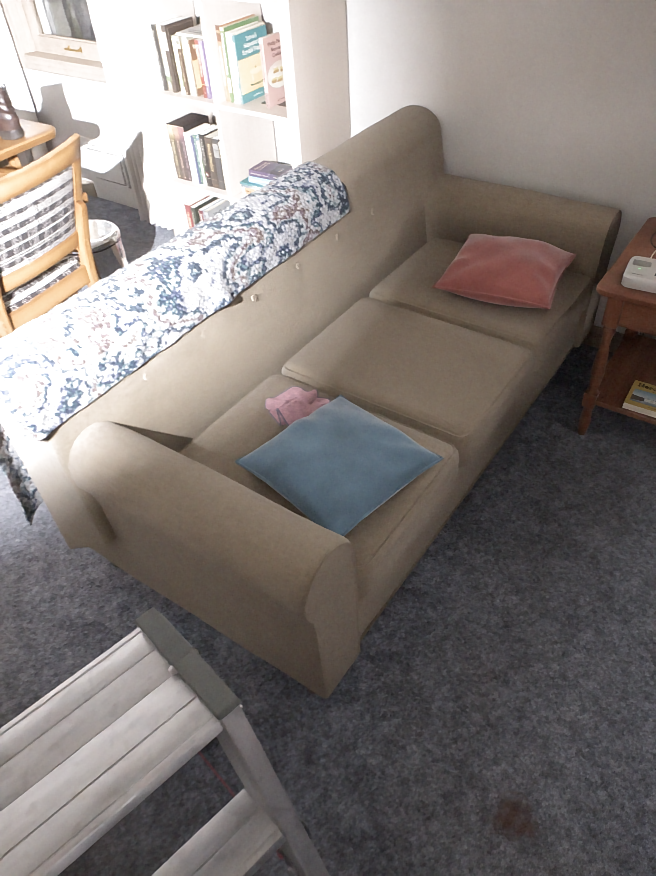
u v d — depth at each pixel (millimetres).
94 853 1440
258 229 1828
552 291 2046
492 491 2129
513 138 2362
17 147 2477
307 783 1521
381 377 1885
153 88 2754
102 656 935
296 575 1235
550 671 1686
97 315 1520
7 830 780
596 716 1599
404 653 1741
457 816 1457
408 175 2347
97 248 2646
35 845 767
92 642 1808
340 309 2206
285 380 1903
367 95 2582
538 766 1524
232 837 967
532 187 2426
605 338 2025
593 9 2002
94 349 1493
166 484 1395
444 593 1866
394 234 2358
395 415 1794
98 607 1888
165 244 1749
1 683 1735
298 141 2472
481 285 2066
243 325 1866
